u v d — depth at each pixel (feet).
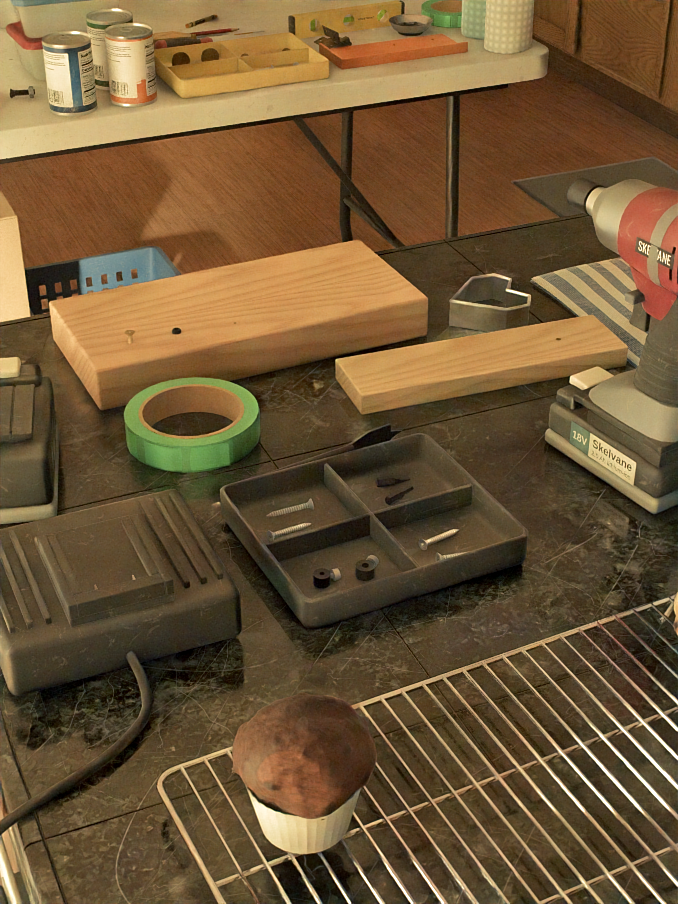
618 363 4.034
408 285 4.202
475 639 3.056
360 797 2.677
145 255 10.335
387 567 3.253
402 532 3.366
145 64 7.473
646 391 3.412
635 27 13.700
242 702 2.895
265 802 2.387
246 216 12.435
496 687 2.930
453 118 8.677
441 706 2.788
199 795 2.598
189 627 2.971
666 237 3.152
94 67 7.760
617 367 4.043
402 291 4.169
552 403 3.878
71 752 2.778
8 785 2.708
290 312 4.059
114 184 13.051
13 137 7.306
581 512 3.449
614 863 2.543
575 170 13.257
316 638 3.061
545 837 2.512
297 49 8.093
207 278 4.245
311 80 7.902
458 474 3.477
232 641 3.054
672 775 2.722
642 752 2.773
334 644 3.044
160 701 2.898
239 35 8.620
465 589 3.200
